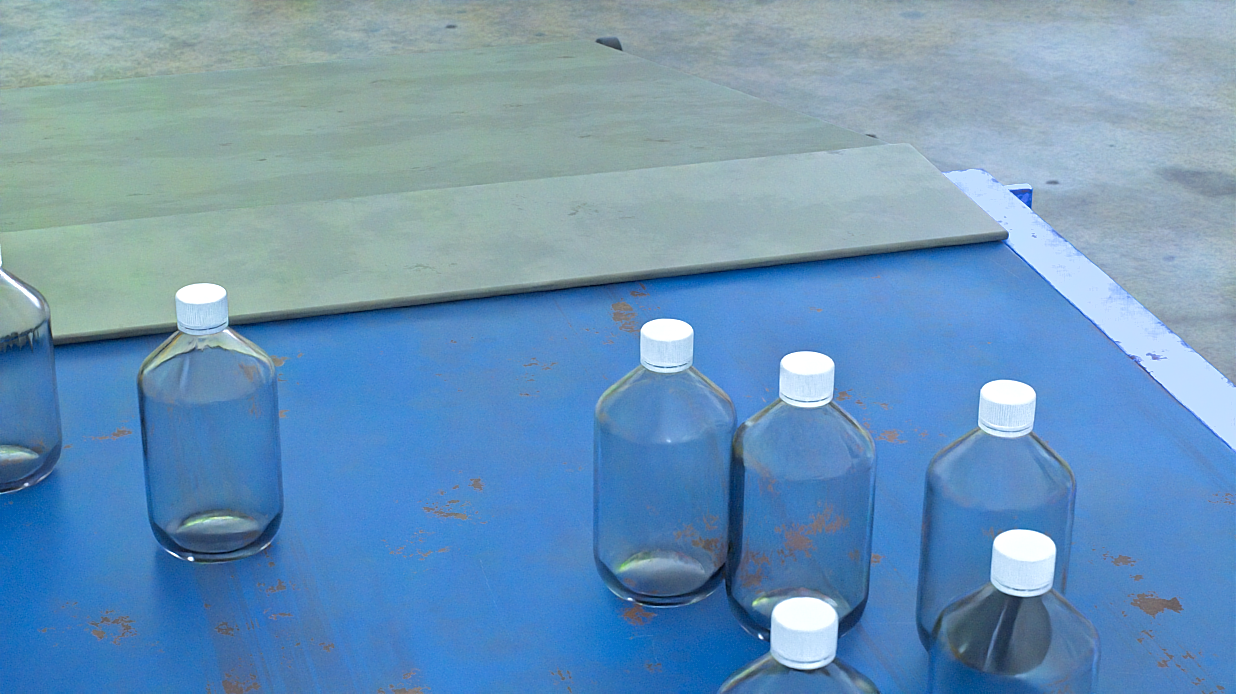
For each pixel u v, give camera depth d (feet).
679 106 5.198
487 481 3.347
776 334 3.782
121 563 3.140
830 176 4.326
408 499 3.300
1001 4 7.165
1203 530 3.241
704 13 7.059
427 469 3.377
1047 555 2.482
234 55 6.687
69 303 3.811
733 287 3.941
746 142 4.666
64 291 3.852
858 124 6.238
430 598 3.070
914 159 4.405
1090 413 3.548
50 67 6.587
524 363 3.681
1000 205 4.285
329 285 3.881
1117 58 6.733
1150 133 6.201
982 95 6.447
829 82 6.527
